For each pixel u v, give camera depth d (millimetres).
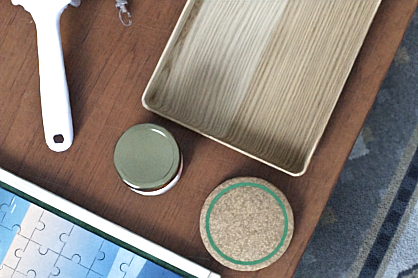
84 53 1038
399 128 1464
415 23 1483
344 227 1445
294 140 1023
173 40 1017
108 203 1019
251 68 1033
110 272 999
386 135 1462
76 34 1041
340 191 1451
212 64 1033
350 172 1455
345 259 1439
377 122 1465
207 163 1024
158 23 1043
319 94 1029
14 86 1034
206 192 1020
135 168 935
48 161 1024
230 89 1030
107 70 1036
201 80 1031
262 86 1030
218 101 1028
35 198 1010
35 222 1005
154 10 1044
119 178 1022
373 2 1036
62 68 1000
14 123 1029
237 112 1027
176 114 1026
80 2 1045
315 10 1040
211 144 1027
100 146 1026
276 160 1020
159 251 997
